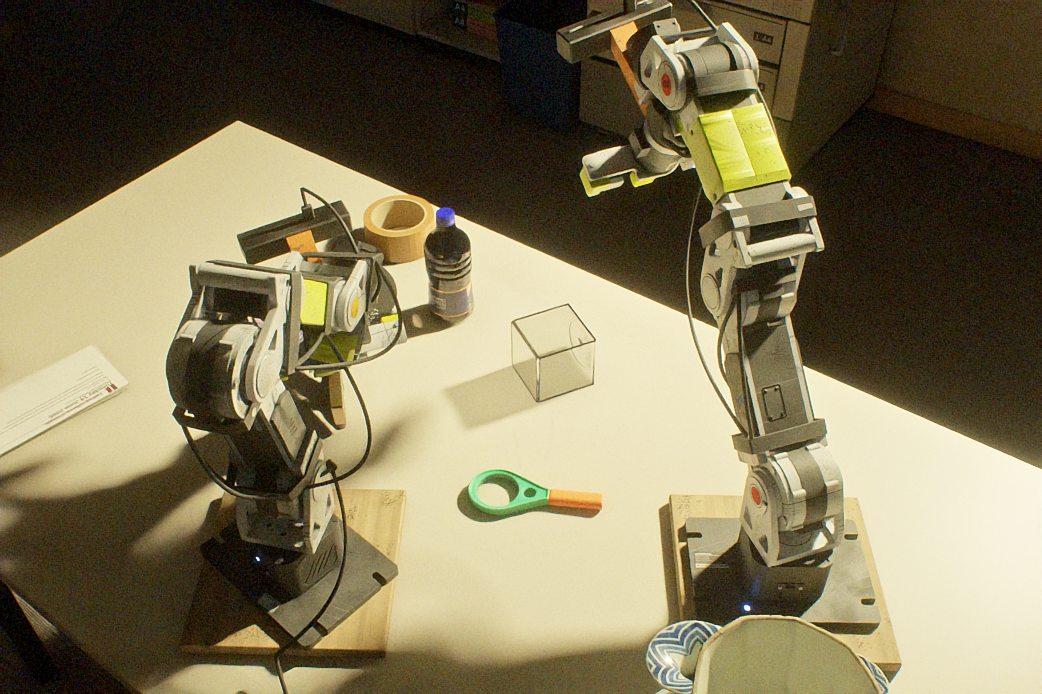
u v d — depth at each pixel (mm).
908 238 2714
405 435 1262
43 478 1230
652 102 1026
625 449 1235
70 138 3198
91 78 3470
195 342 834
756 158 941
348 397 1312
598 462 1222
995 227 2737
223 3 3855
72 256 1541
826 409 1272
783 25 2446
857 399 1283
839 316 2503
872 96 3071
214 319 861
